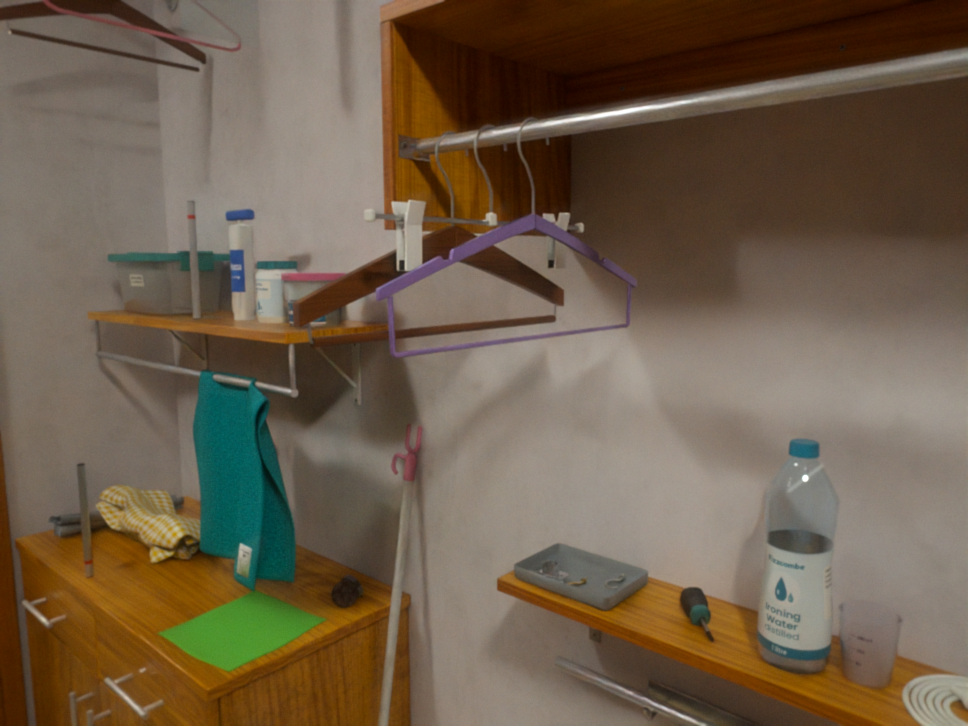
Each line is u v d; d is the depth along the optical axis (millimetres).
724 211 972
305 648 1298
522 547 1274
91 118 1880
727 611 995
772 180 926
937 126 802
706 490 1030
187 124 1911
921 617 862
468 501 1353
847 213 871
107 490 1873
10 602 1823
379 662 1449
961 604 833
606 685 1137
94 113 1884
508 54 975
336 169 1514
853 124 857
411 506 1463
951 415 821
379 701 1458
